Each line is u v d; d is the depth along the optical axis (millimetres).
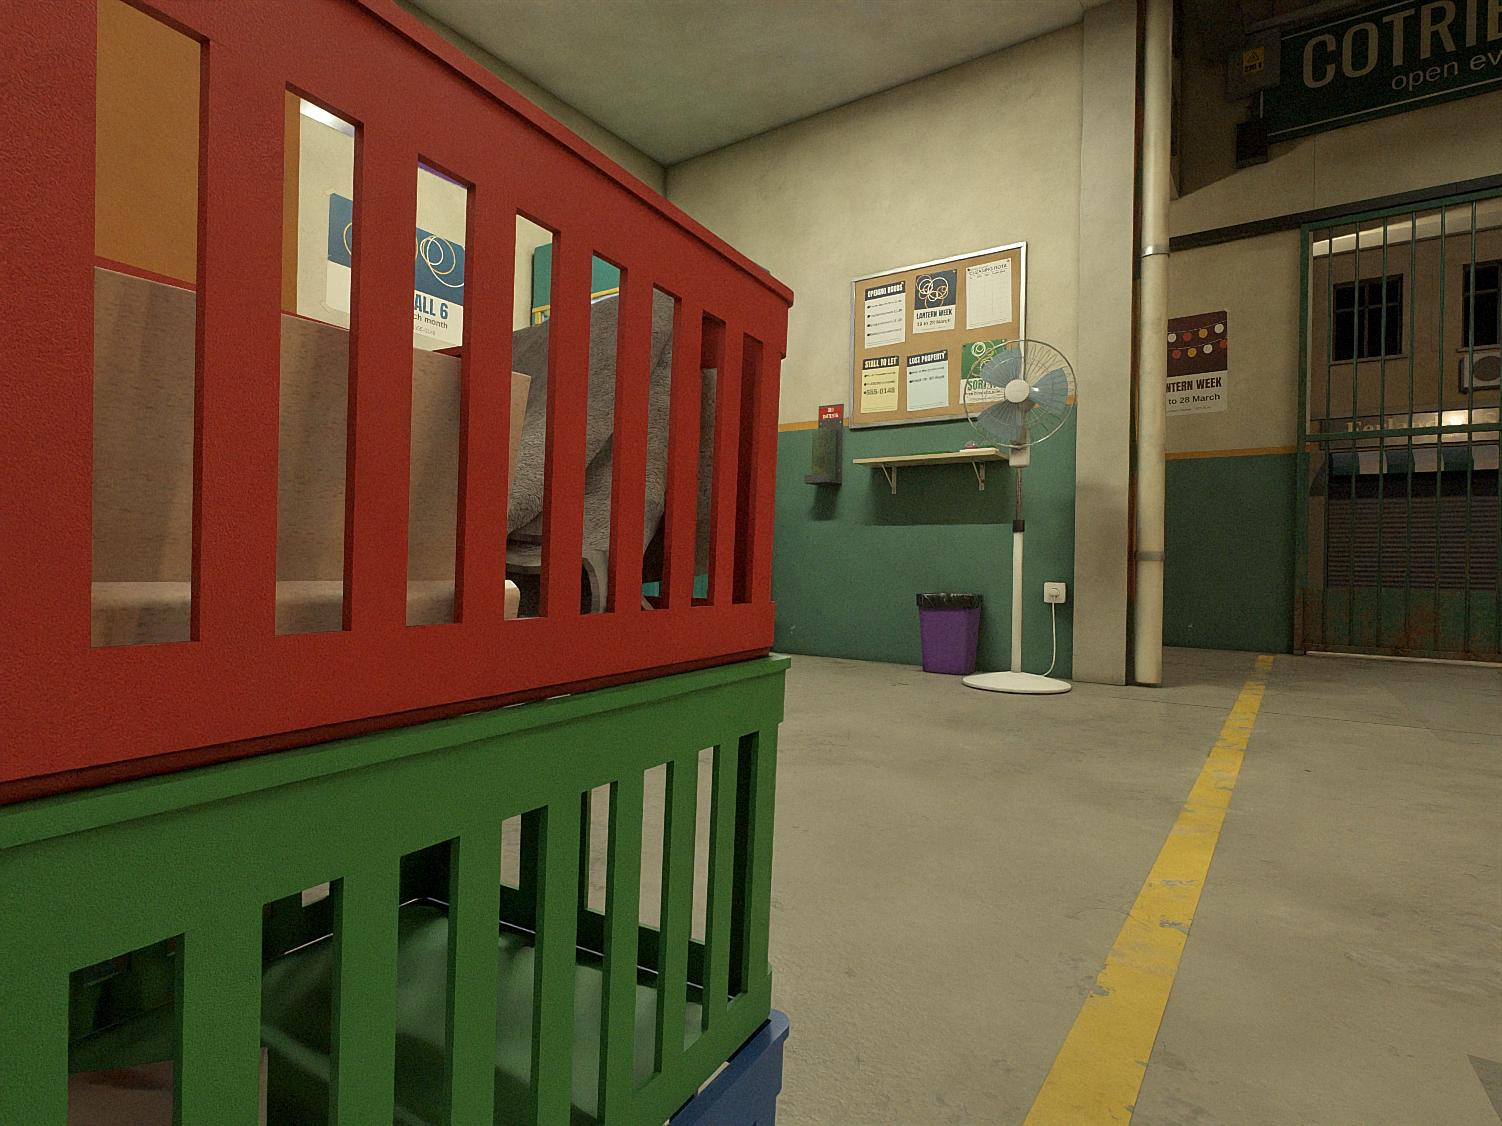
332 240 3051
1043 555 3403
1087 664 3243
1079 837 1351
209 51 179
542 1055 280
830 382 3998
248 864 191
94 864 164
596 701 296
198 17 176
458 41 3491
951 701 2720
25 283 152
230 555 186
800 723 2291
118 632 187
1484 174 4118
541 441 383
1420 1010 830
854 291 3908
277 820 196
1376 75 4340
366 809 217
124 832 168
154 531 200
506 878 1133
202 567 181
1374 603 4303
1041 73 3431
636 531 323
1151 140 3143
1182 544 4878
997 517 3516
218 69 180
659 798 1533
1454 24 4160
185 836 178
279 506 222
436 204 3414
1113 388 3200
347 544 215
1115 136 3206
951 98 3658
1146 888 1136
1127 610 3174
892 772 1760
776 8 3296
